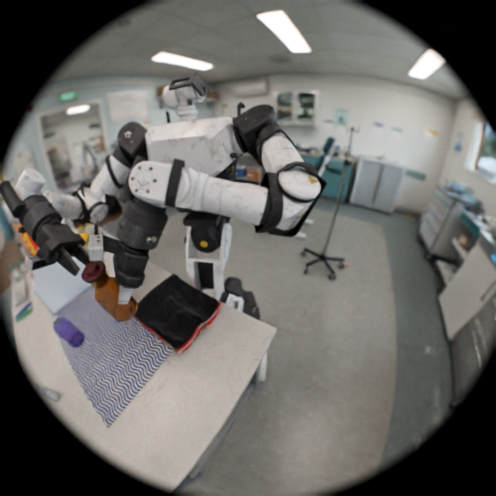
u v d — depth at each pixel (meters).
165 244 2.251
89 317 0.496
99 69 1.455
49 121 2.571
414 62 1.178
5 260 1.737
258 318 1.217
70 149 3.755
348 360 1.066
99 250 0.244
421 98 1.965
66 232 0.282
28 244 0.561
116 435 0.227
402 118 2.373
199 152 0.423
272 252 2.120
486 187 1.162
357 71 2.183
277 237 2.388
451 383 0.695
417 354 0.990
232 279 1.281
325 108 3.008
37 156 1.376
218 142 0.418
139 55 1.505
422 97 1.943
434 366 0.865
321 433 0.696
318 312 1.428
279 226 0.323
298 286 1.678
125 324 0.498
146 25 0.894
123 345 0.437
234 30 1.315
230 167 0.508
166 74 2.528
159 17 0.828
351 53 1.587
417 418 0.604
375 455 0.503
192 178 0.265
